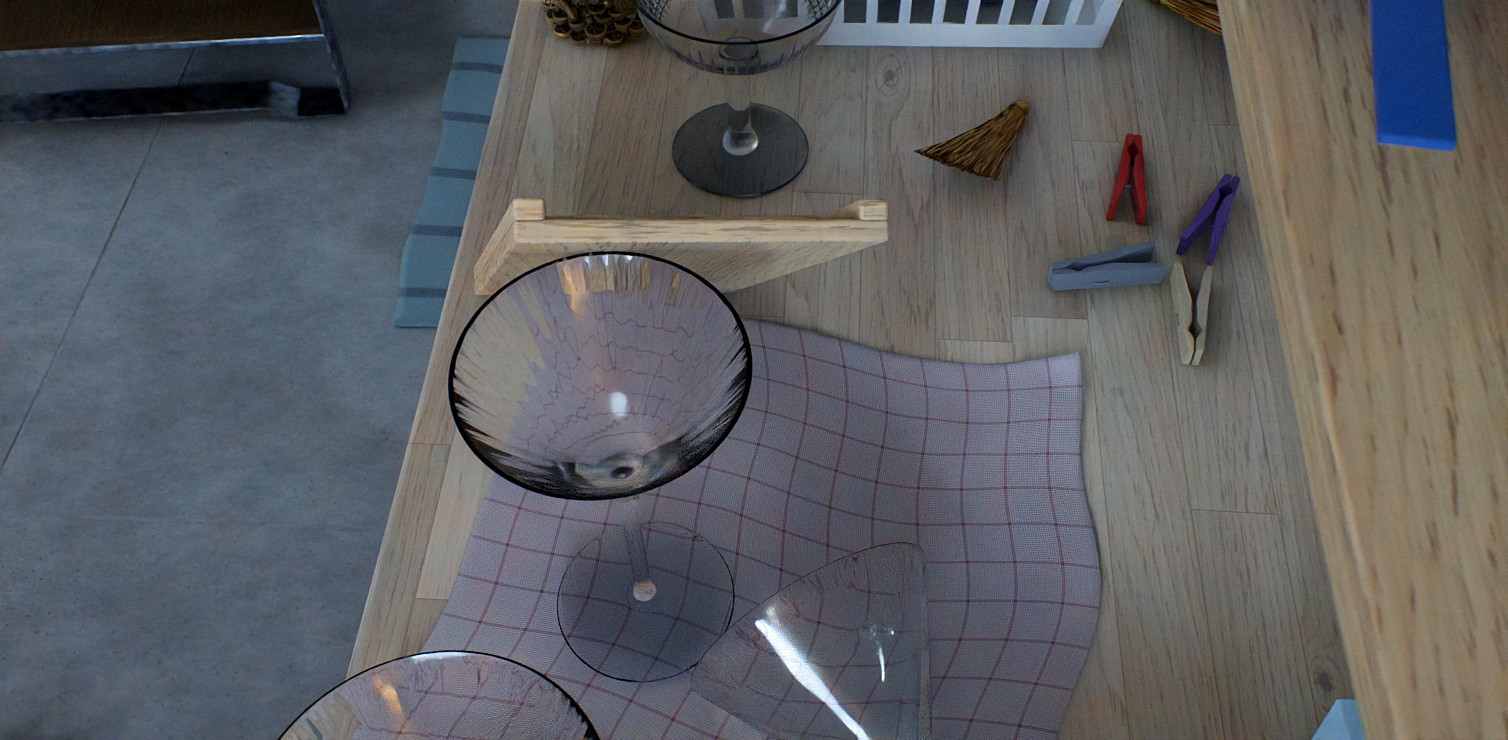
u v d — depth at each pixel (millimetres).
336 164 2142
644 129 949
